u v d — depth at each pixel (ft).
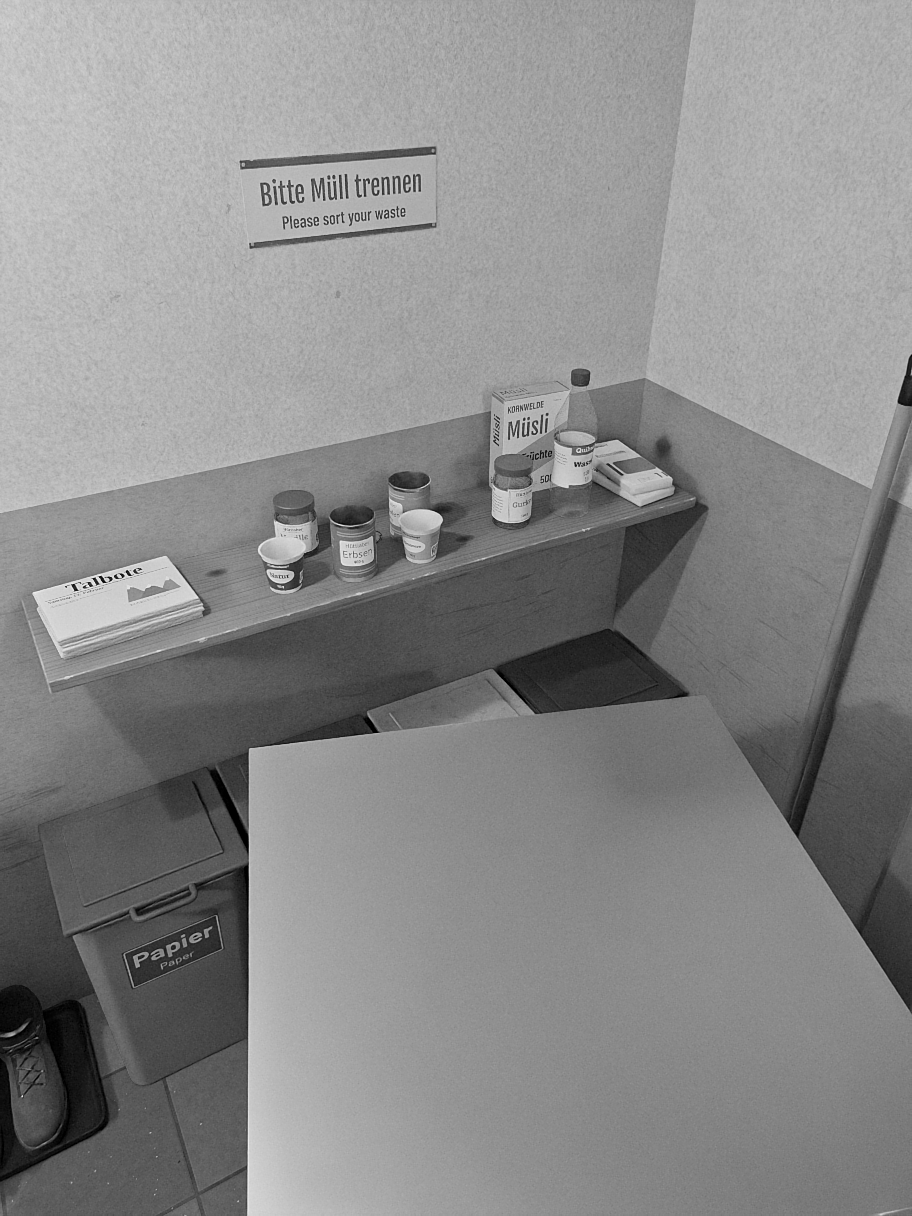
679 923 3.098
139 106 4.105
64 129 4.014
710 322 5.669
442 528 5.587
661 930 3.074
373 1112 2.582
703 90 5.261
